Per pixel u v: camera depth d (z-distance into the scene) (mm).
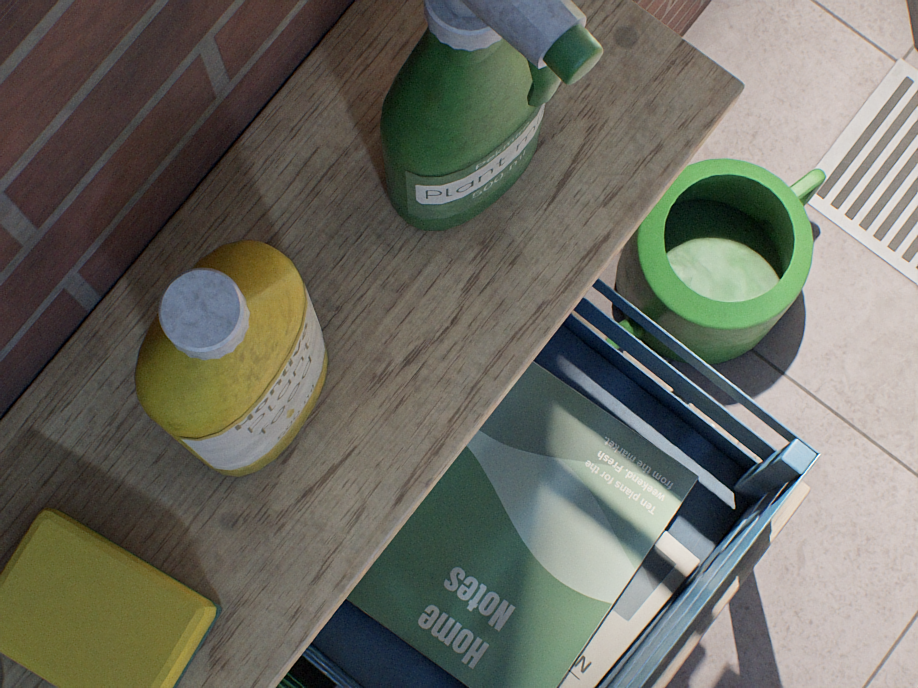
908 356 1921
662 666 1498
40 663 710
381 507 762
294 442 767
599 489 1501
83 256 724
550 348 1542
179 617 714
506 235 787
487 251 785
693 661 1854
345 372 774
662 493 1501
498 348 777
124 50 617
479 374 774
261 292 614
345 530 760
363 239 786
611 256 788
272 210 788
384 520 761
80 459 765
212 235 785
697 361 1323
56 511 726
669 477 1504
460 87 634
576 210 790
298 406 722
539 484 1502
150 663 711
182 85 691
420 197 726
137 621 714
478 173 715
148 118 682
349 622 1493
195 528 760
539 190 791
